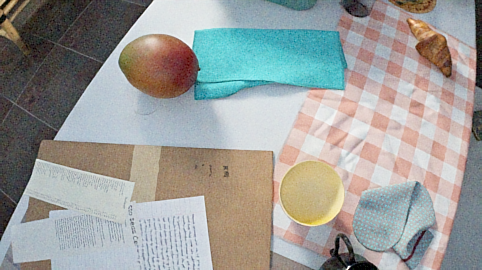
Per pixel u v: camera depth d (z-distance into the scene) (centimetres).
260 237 48.8
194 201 51.1
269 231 49.1
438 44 56.6
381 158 53.4
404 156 53.4
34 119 140.9
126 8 164.2
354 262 37.5
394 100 57.5
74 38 158.2
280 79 58.0
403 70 60.0
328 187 49.0
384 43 62.4
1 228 121.1
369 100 57.5
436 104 57.1
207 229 49.3
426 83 58.8
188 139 55.6
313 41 62.0
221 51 61.5
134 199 51.3
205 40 62.5
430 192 50.8
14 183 129.1
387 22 64.6
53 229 49.2
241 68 59.9
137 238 48.9
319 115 56.6
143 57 50.5
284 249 48.6
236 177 52.6
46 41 158.9
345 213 50.2
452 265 72.5
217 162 53.6
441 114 56.3
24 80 149.8
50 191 51.8
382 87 58.5
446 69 57.7
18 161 133.0
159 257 47.8
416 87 58.5
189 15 65.8
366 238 48.4
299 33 62.5
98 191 51.8
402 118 56.1
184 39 63.4
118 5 165.5
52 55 154.8
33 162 132.7
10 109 143.6
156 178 52.6
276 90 58.7
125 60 52.2
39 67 152.3
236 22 64.7
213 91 58.0
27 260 47.1
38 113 142.0
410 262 45.4
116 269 47.1
